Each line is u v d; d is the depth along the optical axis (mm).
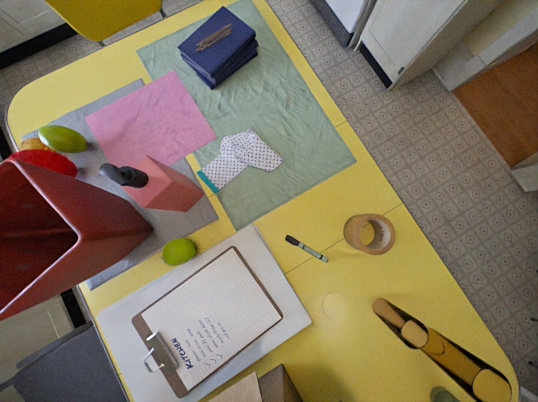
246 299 321
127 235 267
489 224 1127
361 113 1211
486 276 1088
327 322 341
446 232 1119
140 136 381
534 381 1021
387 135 1193
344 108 1214
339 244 358
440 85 1240
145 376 309
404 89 1234
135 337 316
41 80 397
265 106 392
